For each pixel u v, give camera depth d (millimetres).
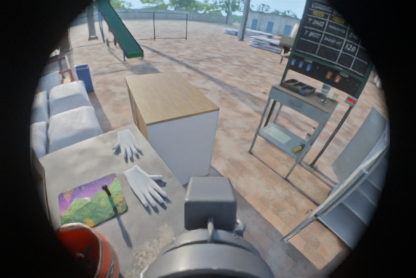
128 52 4720
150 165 769
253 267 58
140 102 1212
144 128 1247
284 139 1923
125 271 430
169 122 1102
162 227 557
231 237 75
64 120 1279
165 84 1532
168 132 1150
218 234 75
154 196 635
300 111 1455
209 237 69
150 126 1040
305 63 1688
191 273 54
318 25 1427
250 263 60
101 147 820
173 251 65
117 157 782
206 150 1528
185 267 55
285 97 1520
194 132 1292
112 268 337
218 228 91
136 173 715
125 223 547
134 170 726
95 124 1328
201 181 112
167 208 615
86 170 695
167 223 570
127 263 449
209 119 1293
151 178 699
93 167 715
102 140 861
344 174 1686
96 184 647
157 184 693
